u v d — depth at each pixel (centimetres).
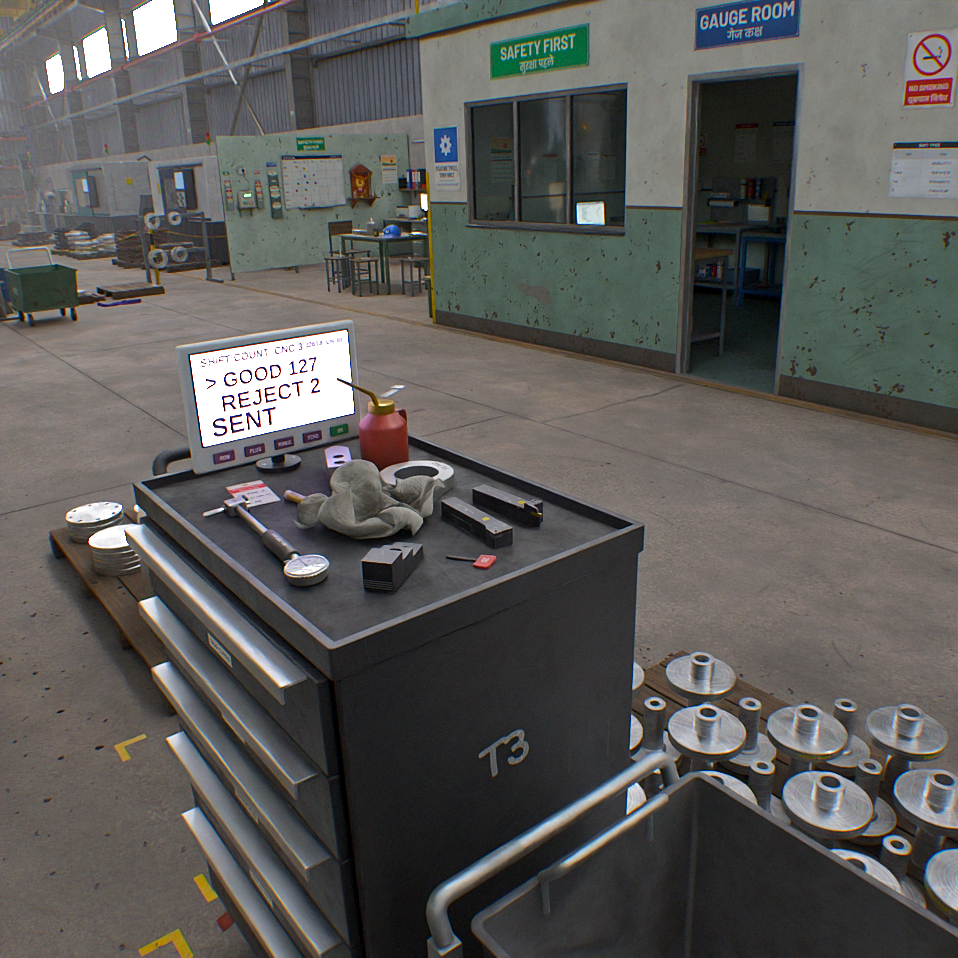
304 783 105.2
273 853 124.5
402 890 107.3
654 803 101.2
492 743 110.7
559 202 929.0
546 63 668.4
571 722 120.1
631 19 594.4
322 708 94.6
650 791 185.8
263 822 112.4
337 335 148.1
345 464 127.3
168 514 127.3
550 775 120.4
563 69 656.0
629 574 119.6
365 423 146.0
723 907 111.2
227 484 143.1
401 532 122.1
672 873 112.1
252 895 138.7
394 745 99.8
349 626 97.3
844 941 96.9
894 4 453.6
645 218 629.3
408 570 108.9
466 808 110.8
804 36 498.8
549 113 888.8
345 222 1202.3
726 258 666.2
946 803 167.3
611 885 104.1
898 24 454.7
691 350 718.6
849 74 483.5
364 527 118.0
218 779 140.4
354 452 157.2
